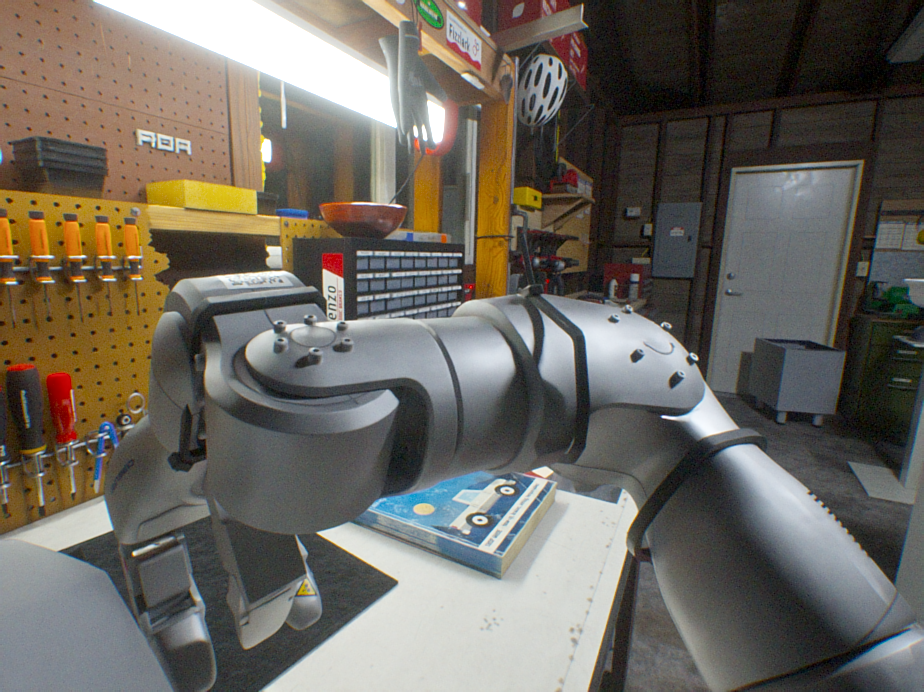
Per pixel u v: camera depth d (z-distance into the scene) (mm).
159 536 243
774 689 130
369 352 136
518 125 2589
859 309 3934
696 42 3114
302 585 257
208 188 819
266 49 738
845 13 3219
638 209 4549
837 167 3869
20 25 664
